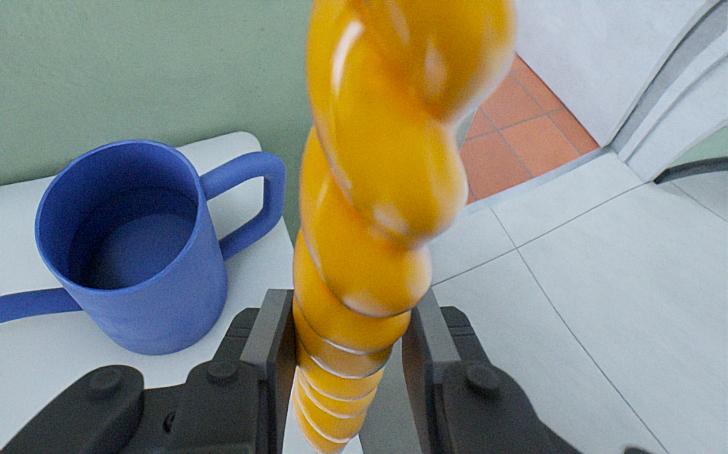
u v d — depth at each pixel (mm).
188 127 443
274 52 416
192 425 58
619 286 1024
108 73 374
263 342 83
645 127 1192
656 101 1158
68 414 62
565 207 1196
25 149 397
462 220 1193
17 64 342
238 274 347
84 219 312
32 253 353
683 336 978
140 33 359
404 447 814
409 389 90
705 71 1032
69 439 59
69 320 312
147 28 358
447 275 1078
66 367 288
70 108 384
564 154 1338
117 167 311
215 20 374
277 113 471
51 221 271
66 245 290
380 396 868
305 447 257
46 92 367
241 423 59
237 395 64
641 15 1125
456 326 91
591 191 1227
